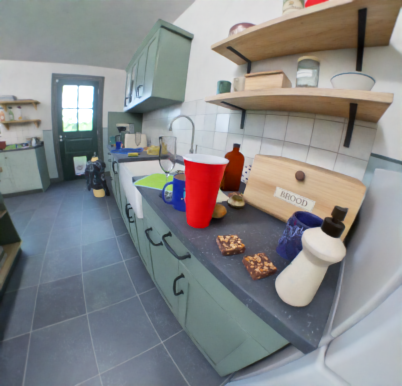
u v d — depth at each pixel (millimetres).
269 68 639
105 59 2030
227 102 701
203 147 1174
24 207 1520
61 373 334
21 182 1718
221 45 579
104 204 2088
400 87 250
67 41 1249
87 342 518
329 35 318
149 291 973
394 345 58
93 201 2114
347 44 319
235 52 622
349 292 187
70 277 881
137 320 741
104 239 1406
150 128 2035
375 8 157
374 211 257
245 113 825
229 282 242
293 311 173
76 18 903
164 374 471
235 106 751
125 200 1233
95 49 1631
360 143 407
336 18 240
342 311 167
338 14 224
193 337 592
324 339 159
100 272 1022
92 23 1048
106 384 363
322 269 155
